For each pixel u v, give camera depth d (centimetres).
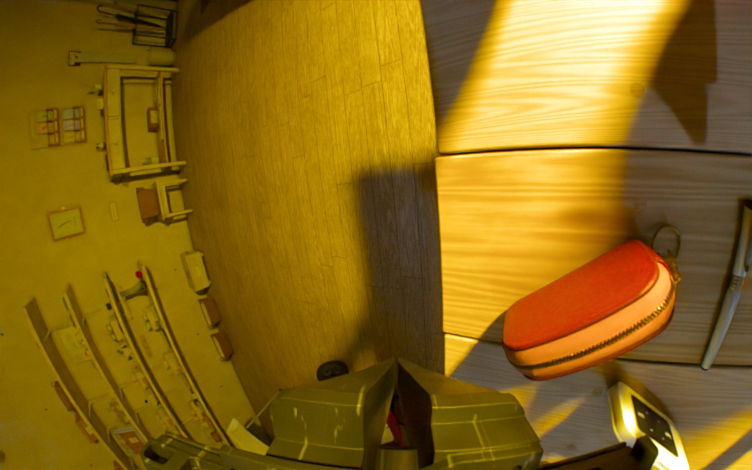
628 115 12.4
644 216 13.4
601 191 14.8
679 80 9.6
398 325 126.9
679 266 12.5
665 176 12.0
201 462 5.6
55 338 136.4
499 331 21.8
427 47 18.4
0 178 91.9
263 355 237.0
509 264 19.9
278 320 194.1
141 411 204.0
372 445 7.9
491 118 17.6
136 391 203.8
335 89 109.8
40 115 113.3
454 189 20.8
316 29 105.7
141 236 222.1
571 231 16.7
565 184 16.1
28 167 113.2
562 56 13.5
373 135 106.3
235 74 149.3
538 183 17.2
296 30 112.1
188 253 249.6
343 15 96.2
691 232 11.6
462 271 22.3
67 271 152.8
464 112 18.6
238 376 325.4
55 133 128.2
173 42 208.1
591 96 13.4
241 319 241.8
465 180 20.1
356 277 133.2
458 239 21.8
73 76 131.9
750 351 9.1
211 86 171.2
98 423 150.4
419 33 83.0
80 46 128.2
